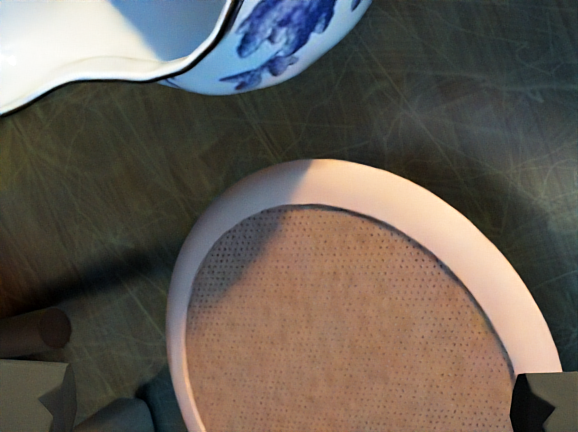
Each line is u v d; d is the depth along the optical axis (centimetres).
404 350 37.0
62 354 52.8
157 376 49.8
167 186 46.4
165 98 45.1
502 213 38.8
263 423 41.1
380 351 37.5
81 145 48.3
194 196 45.8
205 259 40.3
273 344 39.8
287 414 40.4
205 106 44.2
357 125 40.9
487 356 35.4
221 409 42.0
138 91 45.8
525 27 36.5
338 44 40.3
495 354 35.2
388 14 39.0
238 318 40.3
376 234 36.3
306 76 41.4
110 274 49.6
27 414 9.2
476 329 35.3
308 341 38.9
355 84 40.4
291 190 37.3
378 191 35.8
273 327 39.6
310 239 37.7
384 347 37.3
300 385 39.7
